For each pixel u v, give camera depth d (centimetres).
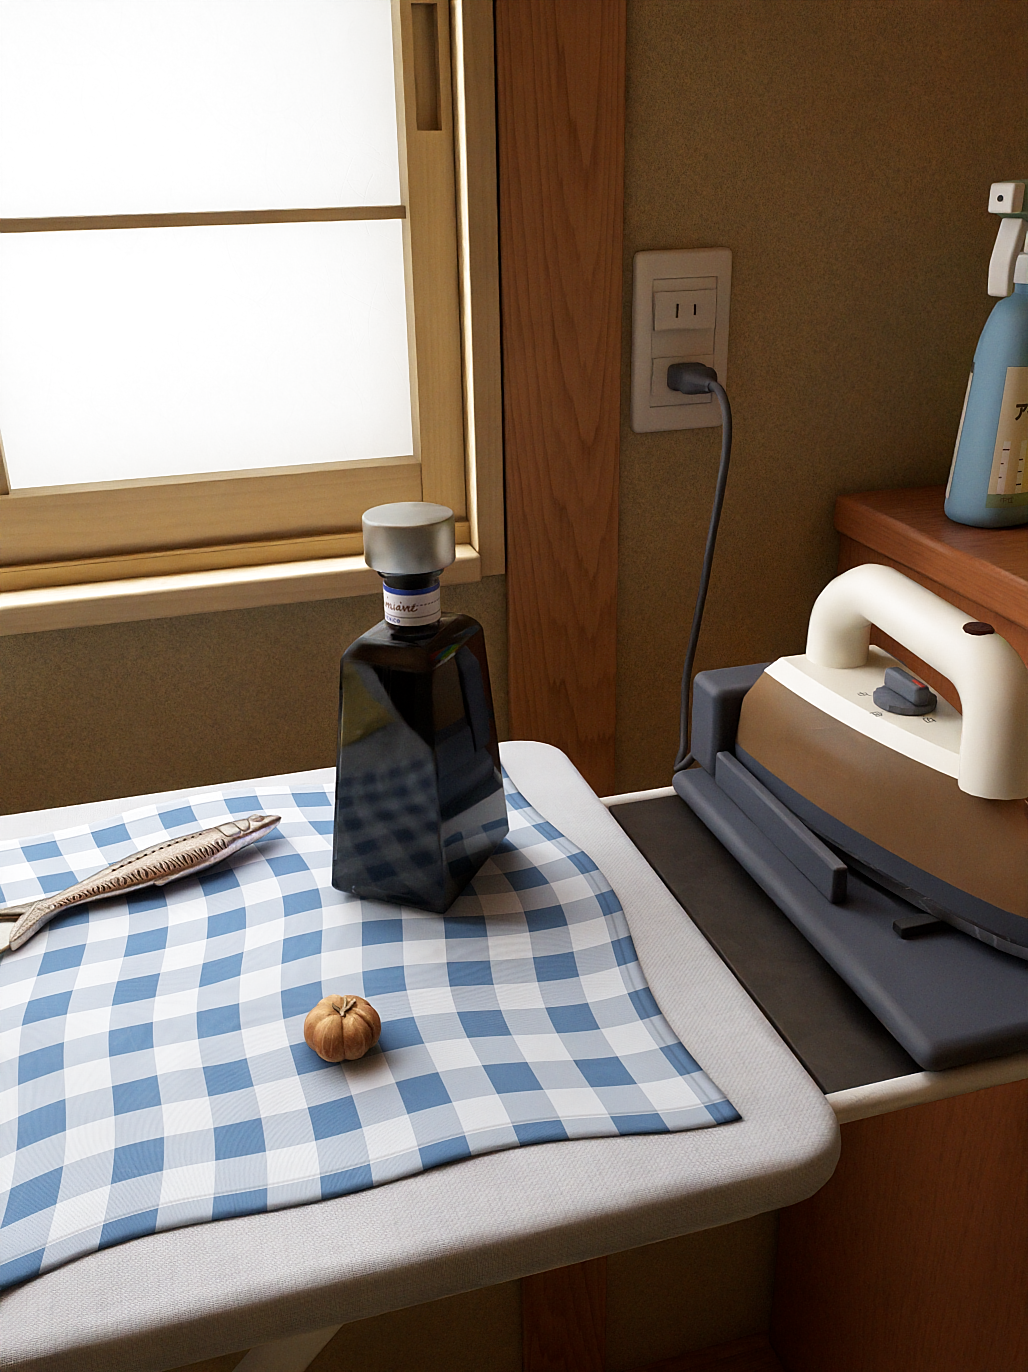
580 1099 46.3
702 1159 43.6
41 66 72.6
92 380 79.8
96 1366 37.6
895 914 58.5
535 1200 42.0
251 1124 45.4
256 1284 39.2
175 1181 43.0
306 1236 40.8
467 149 76.1
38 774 84.2
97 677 82.9
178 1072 48.0
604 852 62.5
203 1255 40.2
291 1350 55.9
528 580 88.2
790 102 81.6
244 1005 51.8
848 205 85.4
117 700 83.8
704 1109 45.7
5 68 72.1
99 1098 46.9
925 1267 95.4
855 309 88.5
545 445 84.7
